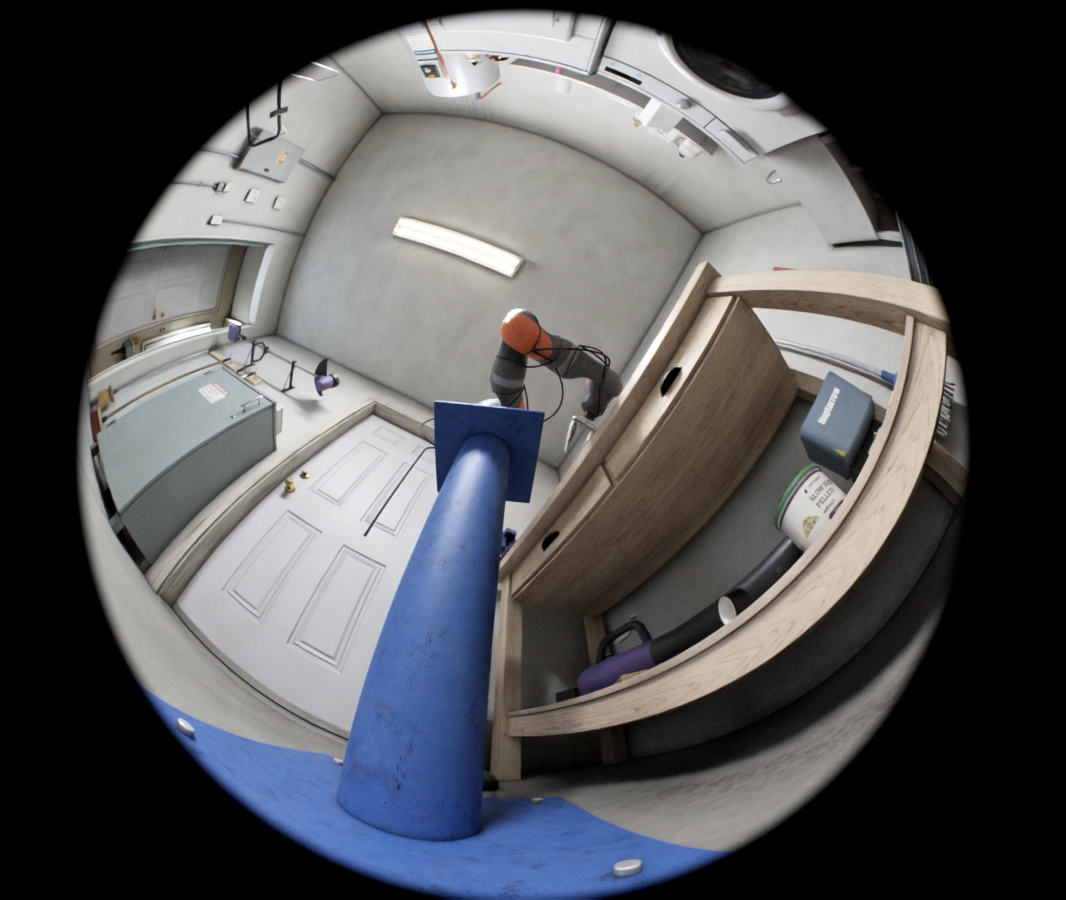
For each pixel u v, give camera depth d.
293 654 0.460
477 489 0.509
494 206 1.462
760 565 0.349
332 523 1.011
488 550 0.401
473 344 2.070
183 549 0.290
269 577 0.607
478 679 0.220
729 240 1.058
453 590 0.299
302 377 1.574
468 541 0.385
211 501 0.515
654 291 1.792
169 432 0.292
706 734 0.315
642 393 0.690
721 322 0.467
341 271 1.631
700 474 0.661
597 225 1.533
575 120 0.718
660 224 1.454
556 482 2.393
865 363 0.252
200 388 0.511
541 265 1.742
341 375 1.947
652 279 1.739
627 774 0.249
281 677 0.359
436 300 1.871
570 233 1.588
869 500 0.098
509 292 1.859
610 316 1.935
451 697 0.179
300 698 0.347
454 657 0.222
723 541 0.722
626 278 1.759
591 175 1.262
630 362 2.087
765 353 0.475
